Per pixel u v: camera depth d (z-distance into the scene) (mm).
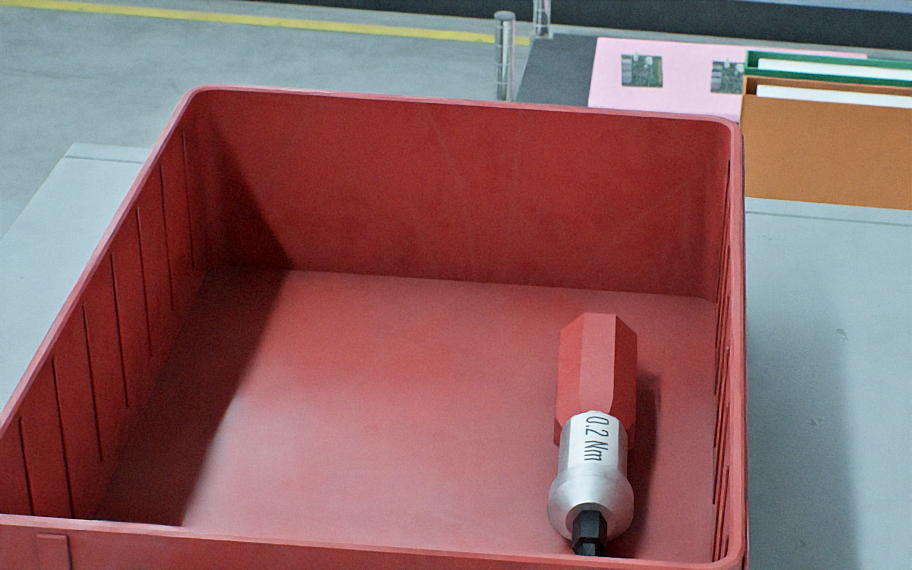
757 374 744
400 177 748
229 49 4641
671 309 759
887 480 688
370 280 769
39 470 572
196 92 729
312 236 764
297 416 686
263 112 737
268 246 768
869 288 803
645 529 639
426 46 4701
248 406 690
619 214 750
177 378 704
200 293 755
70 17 4766
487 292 764
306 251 768
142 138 4223
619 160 738
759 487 681
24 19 4744
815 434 711
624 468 636
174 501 642
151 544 504
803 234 840
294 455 666
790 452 700
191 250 740
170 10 4823
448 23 4826
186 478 653
